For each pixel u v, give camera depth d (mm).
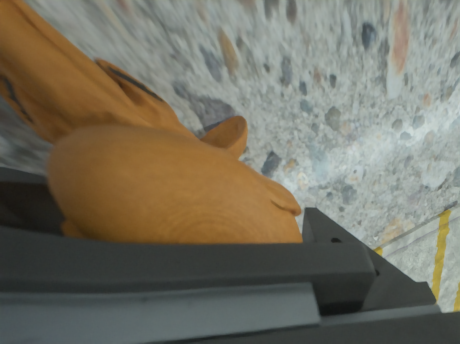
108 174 53
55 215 67
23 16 68
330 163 133
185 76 94
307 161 126
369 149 138
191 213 59
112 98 70
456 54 135
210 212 61
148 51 90
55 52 67
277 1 97
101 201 55
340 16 105
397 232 189
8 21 66
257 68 99
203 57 94
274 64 101
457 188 192
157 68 91
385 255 192
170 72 92
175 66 92
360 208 159
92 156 53
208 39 93
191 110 97
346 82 114
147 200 55
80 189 54
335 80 112
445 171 176
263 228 71
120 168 53
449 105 147
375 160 144
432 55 128
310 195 138
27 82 69
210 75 95
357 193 152
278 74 102
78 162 54
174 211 57
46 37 68
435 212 196
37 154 94
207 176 58
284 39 100
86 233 59
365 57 114
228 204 62
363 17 109
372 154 141
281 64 102
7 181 62
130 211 55
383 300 79
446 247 226
